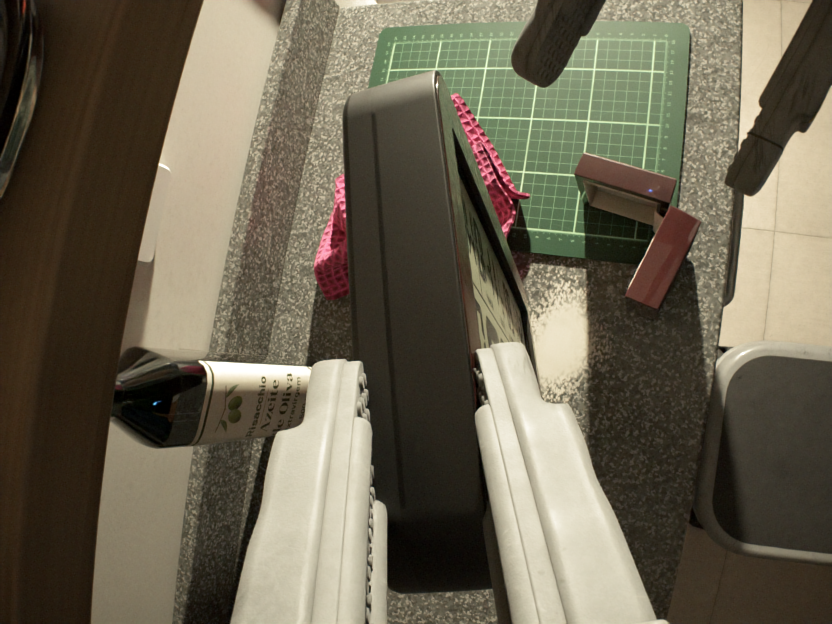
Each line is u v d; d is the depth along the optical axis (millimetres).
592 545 72
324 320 544
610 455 438
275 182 534
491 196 459
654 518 420
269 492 87
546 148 484
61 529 117
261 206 520
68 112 115
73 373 118
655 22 461
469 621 460
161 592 479
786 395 942
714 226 430
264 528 80
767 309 1186
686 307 431
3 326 115
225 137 491
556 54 203
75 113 114
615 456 437
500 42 511
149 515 461
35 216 115
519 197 472
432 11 545
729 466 963
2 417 112
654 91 456
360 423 101
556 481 83
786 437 933
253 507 549
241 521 552
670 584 409
